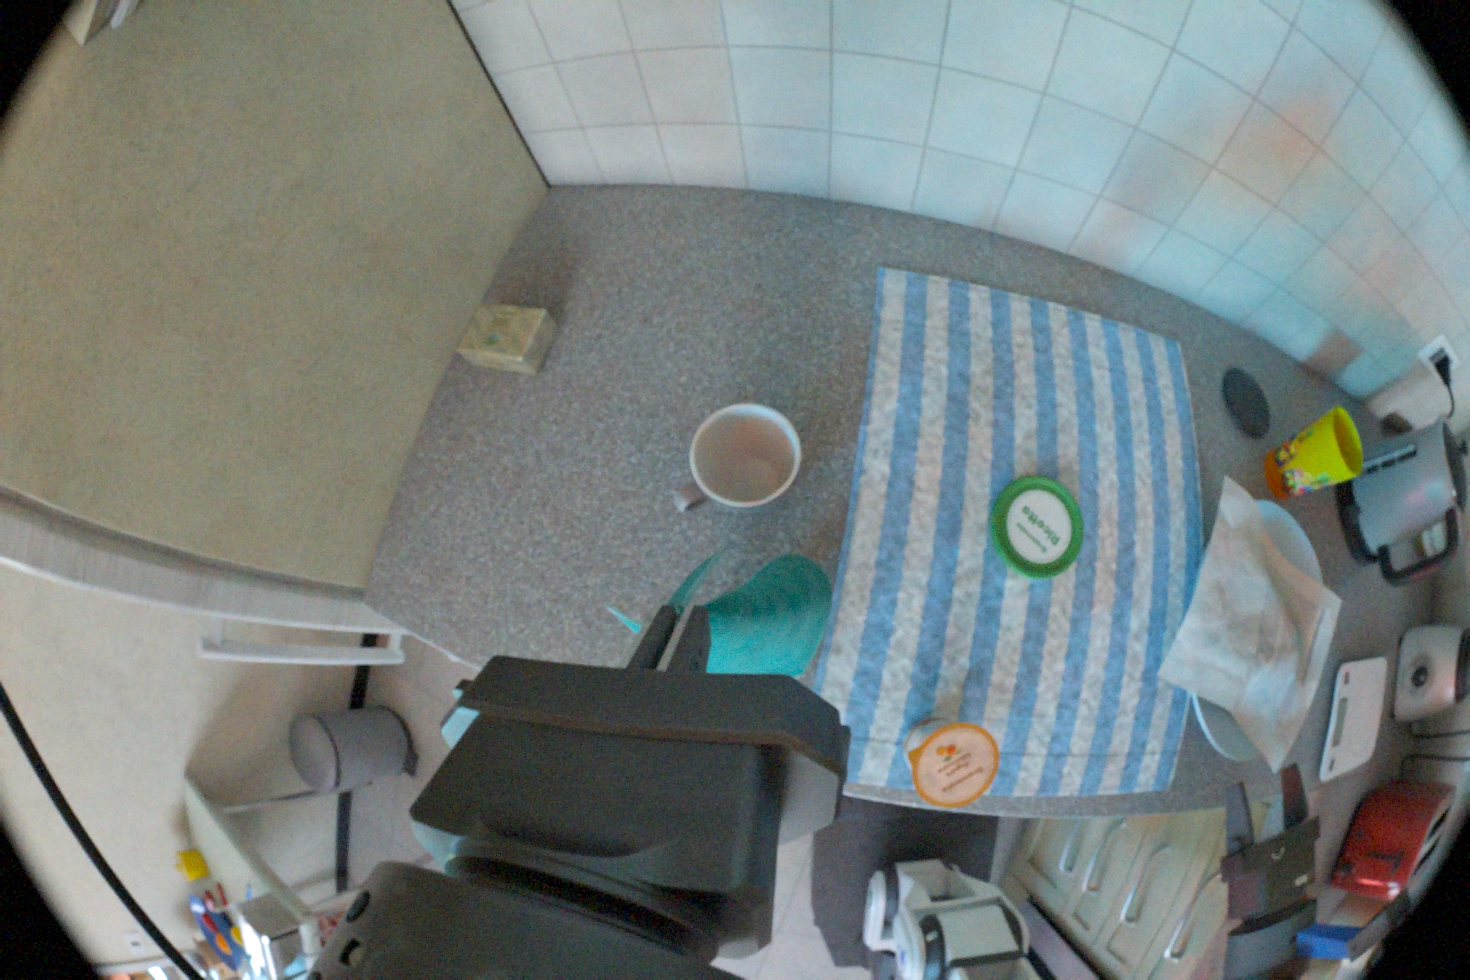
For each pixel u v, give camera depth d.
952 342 0.440
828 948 0.806
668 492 0.433
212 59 0.114
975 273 0.467
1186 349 0.409
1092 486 0.380
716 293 0.494
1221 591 0.290
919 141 0.403
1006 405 0.415
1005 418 0.411
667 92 0.418
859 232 0.500
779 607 0.267
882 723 0.348
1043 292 0.452
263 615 0.330
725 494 0.400
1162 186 0.313
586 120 0.471
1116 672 0.326
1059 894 0.614
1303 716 0.221
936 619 0.368
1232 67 0.153
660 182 0.558
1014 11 0.230
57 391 0.091
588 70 0.397
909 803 0.326
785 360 0.459
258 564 0.303
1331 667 0.254
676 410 0.457
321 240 0.303
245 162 0.196
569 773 0.094
